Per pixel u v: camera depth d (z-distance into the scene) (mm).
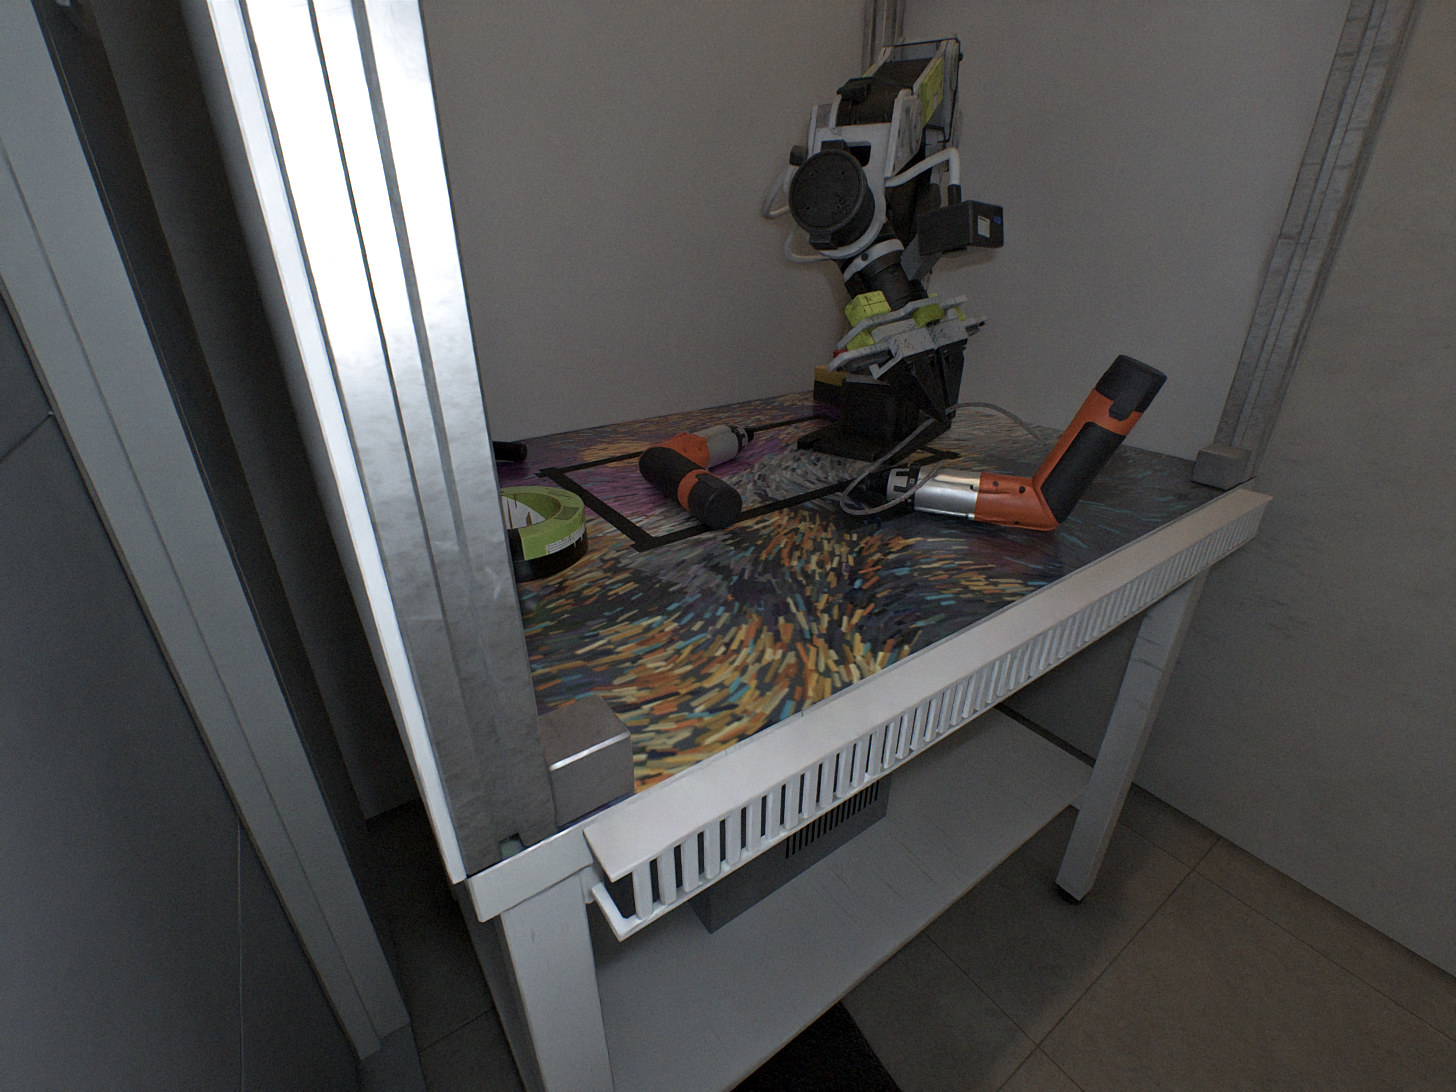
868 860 807
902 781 924
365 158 168
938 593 471
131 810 382
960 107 867
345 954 749
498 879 272
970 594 470
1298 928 950
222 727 575
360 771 1111
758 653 405
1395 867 909
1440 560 796
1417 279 752
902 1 888
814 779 332
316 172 156
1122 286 762
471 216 715
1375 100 529
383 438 186
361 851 903
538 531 484
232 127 184
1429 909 887
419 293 179
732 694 368
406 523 199
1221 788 1086
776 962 692
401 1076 787
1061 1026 837
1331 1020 835
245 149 150
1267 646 979
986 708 422
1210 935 944
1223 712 1054
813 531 572
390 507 194
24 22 380
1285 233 599
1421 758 857
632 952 703
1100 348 800
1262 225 641
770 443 818
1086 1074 787
